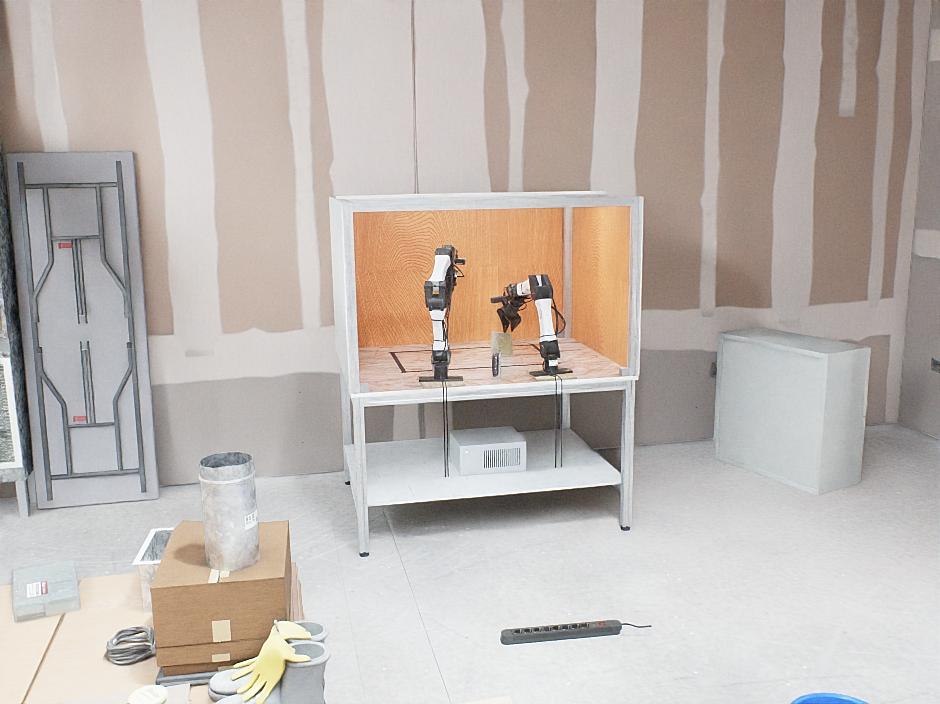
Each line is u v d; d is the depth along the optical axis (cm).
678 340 548.3
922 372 571.2
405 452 475.3
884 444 553.6
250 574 249.5
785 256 553.7
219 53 458.0
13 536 428.9
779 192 544.4
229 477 246.9
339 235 392.7
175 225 469.3
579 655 318.3
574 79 502.4
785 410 483.8
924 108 555.4
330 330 498.7
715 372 566.6
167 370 482.8
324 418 507.7
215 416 493.5
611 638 329.5
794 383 476.5
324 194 483.6
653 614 346.9
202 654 248.5
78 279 452.4
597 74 504.8
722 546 408.2
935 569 381.3
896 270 573.9
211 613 246.3
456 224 484.6
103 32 443.9
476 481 429.7
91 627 281.7
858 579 373.4
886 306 577.4
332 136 478.7
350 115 478.6
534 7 489.6
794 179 545.0
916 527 426.0
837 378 461.0
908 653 315.9
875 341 580.7
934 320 558.0
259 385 495.7
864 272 568.8
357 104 478.3
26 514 452.6
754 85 527.4
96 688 248.0
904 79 548.9
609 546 410.0
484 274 493.3
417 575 383.2
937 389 558.9
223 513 248.5
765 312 558.2
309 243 486.8
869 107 547.2
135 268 459.8
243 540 252.0
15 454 444.2
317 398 504.5
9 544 419.6
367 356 462.1
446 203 377.7
